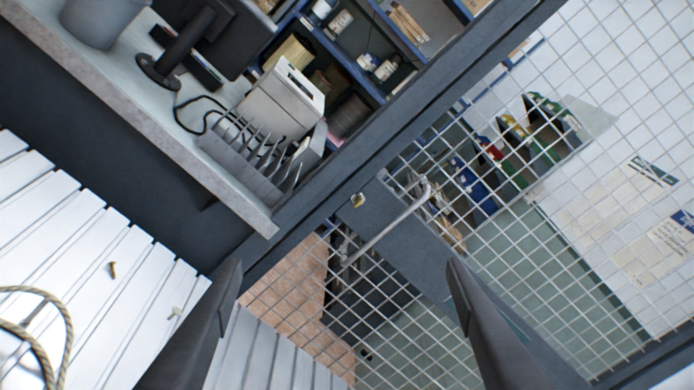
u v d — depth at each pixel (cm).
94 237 75.3
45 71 105.3
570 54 331.9
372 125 88.2
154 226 119.6
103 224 78.7
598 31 324.6
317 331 253.9
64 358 55.9
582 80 292.8
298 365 91.9
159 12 102.3
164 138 89.8
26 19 82.0
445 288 124.1
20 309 58.6
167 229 119.9
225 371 76.8
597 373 136.0
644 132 215.3
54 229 70.6
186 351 14.0
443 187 334.3
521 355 13.9
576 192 221.3
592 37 325.0
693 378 133.7
